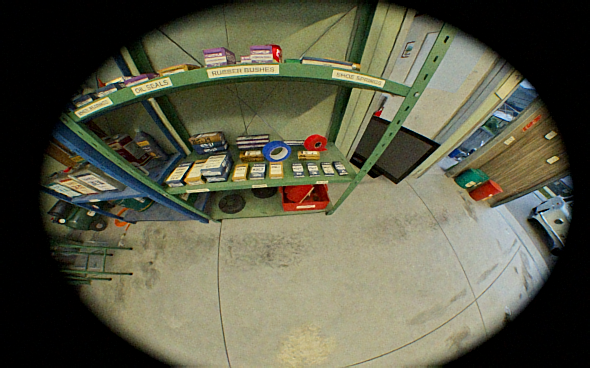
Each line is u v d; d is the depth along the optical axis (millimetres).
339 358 283
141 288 411
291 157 601
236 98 429
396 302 532
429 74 135
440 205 1145
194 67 124
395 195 1188
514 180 881
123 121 321
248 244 780
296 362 263
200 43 170
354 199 1112
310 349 330
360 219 978
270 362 252
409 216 1021
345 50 269
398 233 902
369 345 335
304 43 240
